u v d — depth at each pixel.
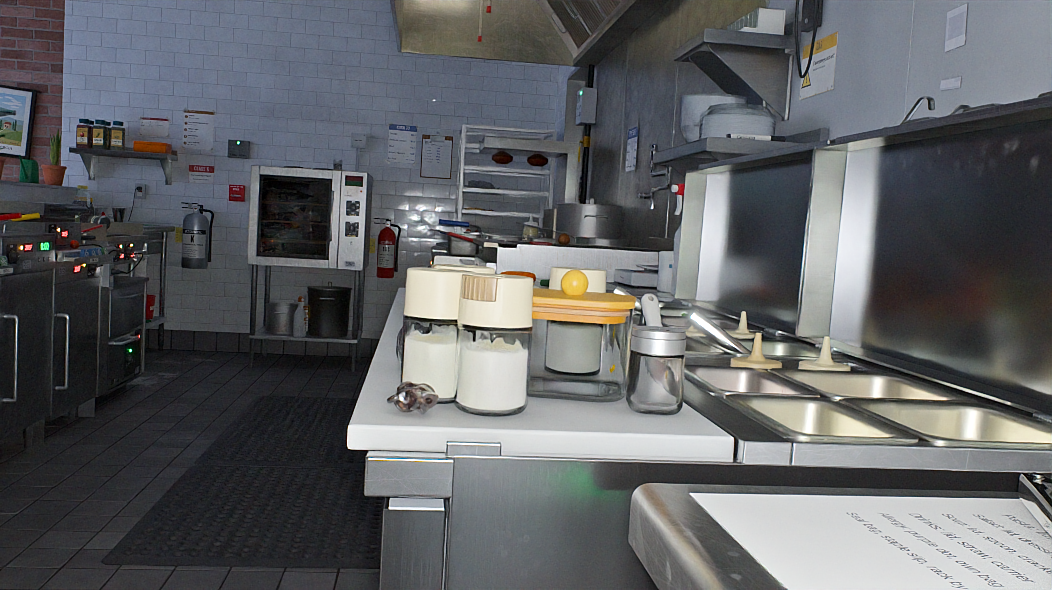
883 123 1.943
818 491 0.606
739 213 1.794
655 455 0.683
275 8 6.686
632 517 0.595
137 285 5.066
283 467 3.794
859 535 0.517
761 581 0.440
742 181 1.789
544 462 0.659
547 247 2.709
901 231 1.181
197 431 4.373
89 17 6.541
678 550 0.496
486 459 0.654
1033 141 0.934
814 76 2.301
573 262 2.722
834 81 2.190
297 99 6.755
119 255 4.710
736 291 1.781
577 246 2.961
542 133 6.423
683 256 2.027
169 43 6.619
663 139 3.753
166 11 6.599
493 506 0.658
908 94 1.847
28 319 3.667
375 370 0.893
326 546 2.938
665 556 0.515
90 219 4.778
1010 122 0.954
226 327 6.823
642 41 4.216
